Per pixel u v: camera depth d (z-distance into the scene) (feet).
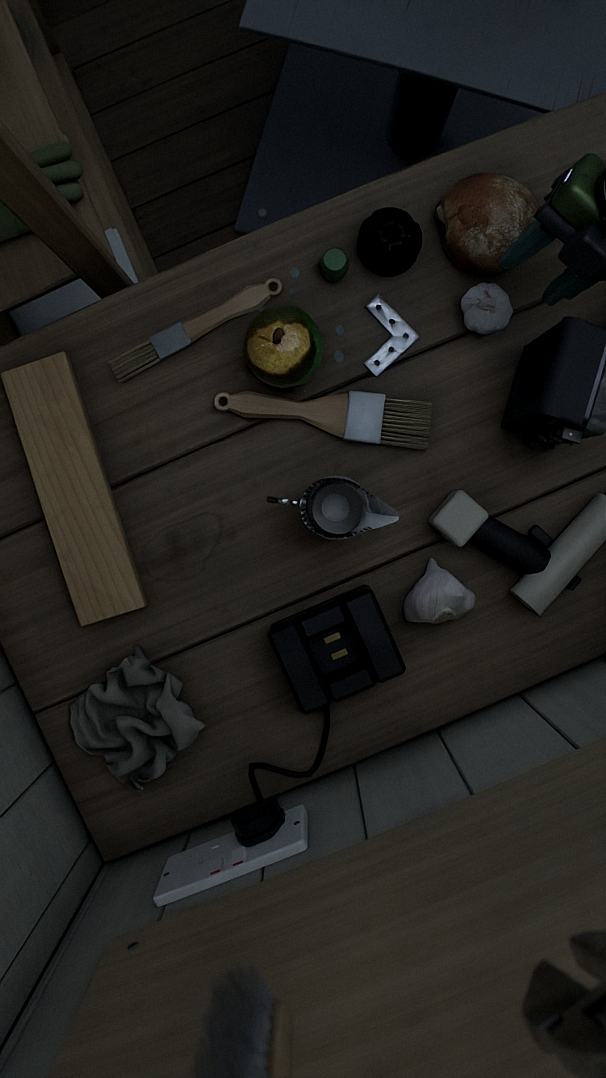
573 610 2.626
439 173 2.554
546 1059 1.037
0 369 2.610
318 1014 1.364
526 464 2.602
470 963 1.331
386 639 2.468
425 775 2.348
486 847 1.704
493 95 3.105
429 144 5.099
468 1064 1.093
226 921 1.868
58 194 2.173
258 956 1.649
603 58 3.074
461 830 1.832
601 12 3.062
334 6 3.079
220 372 2.600
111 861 2.748
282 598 2.637
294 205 5.335
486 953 1.339
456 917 1.490
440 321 2.581
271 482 2.617
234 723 2.662
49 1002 1.875
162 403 2.608
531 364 2.538
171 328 2.559
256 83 5.332
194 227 5.395
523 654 2.636
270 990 1.502
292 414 2.559
